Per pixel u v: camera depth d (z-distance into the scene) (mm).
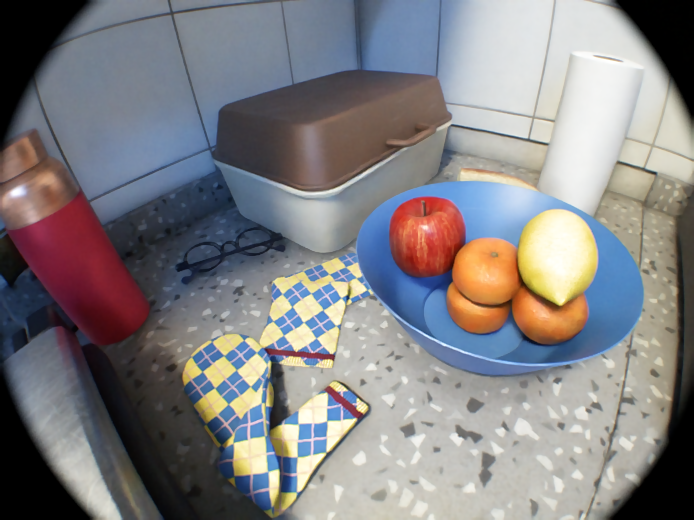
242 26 468
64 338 213
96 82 351
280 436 245
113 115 383
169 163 468
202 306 374
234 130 412
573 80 372
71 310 295
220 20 439
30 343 206
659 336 293
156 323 356
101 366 258
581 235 214
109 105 374
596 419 241
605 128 369
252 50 499
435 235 277
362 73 560
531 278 228
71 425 155
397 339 321
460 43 552
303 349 316
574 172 419
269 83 549
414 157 492
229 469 216
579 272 207
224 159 440
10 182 216
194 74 444
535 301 249
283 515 209
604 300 253
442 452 236
